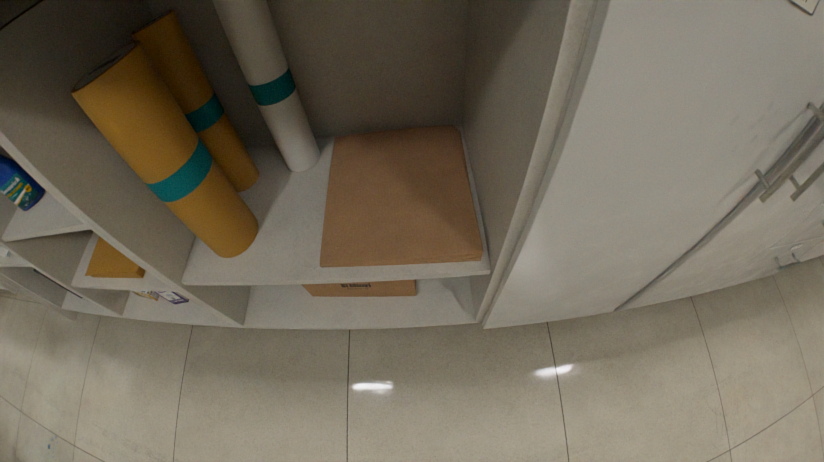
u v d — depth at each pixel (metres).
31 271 0.717
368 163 0.693
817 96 0.169
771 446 0.506
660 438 0.638
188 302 0.864
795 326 0.705
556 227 0.391
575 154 0.281
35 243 0.512
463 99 0.715
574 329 0.861
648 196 0.338
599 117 0.241
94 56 0.325
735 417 0.606
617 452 0.644
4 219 0.408
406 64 0.633
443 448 0.712
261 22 0.435
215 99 0.537
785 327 0.717
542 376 0.796
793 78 0.163
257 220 0.655
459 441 0.719
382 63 0.628
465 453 0.700
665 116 0.233
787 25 0.124
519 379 0.798
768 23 0.131
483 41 0.451
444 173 0.662
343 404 0.790
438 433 0.735
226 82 0.620
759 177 0.281
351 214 0.618
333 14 0.524
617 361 0.789
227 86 0.630
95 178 0.364
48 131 0.263
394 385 0.815
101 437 0.670
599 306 0.721
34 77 0.220
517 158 0.360
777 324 0.733
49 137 0.266
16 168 0.369
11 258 0.534
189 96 0.477
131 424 0.716
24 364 0.781
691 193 0.333
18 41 0.176
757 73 0.173
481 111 0.537
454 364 0.838
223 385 0.817
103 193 0.383
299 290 0.875
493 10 0.366
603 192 0.331
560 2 0.189
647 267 0.533
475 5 0.463
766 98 0.193
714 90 0.200
